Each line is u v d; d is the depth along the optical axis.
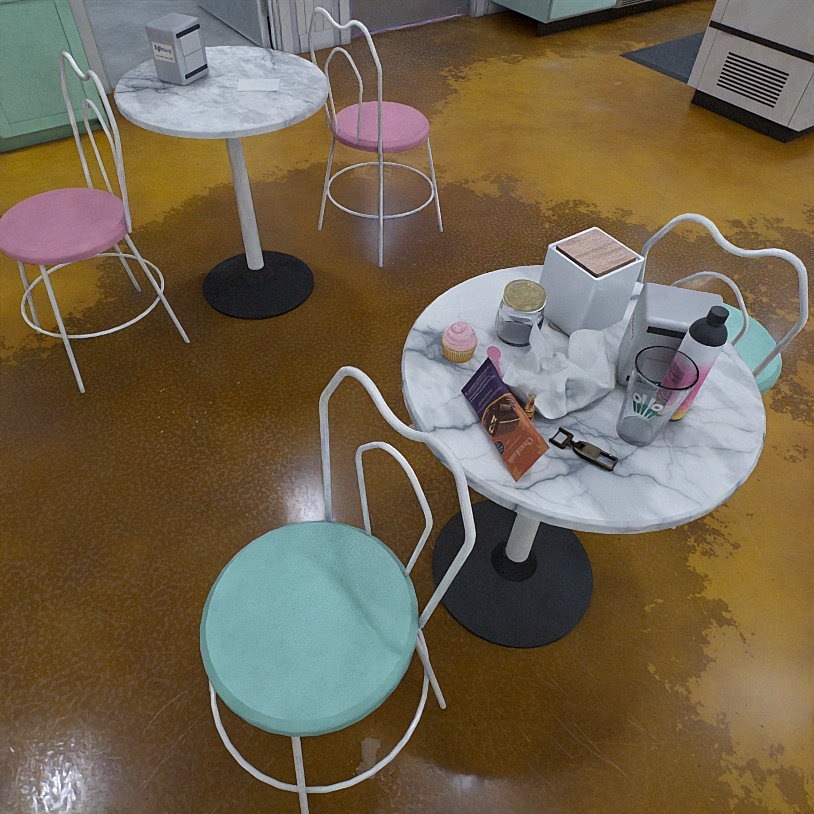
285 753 1.319
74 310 2.251
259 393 2.009
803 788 1.307
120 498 1.727
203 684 1.407
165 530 1.665
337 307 2.311
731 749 1.353
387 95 3.608
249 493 1.752
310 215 2.726
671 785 1.303
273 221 2.684
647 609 1.561
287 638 1.009
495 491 0.901
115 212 1.832
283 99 1.771
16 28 2.704
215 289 2.324
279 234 2.619
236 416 1.941
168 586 1.560
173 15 1.771
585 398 0.984
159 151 3.069
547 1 4.169
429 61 3.984
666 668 1.465
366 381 0.876
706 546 1.687
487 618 1.509
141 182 2.866
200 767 1.297
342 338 2.198
